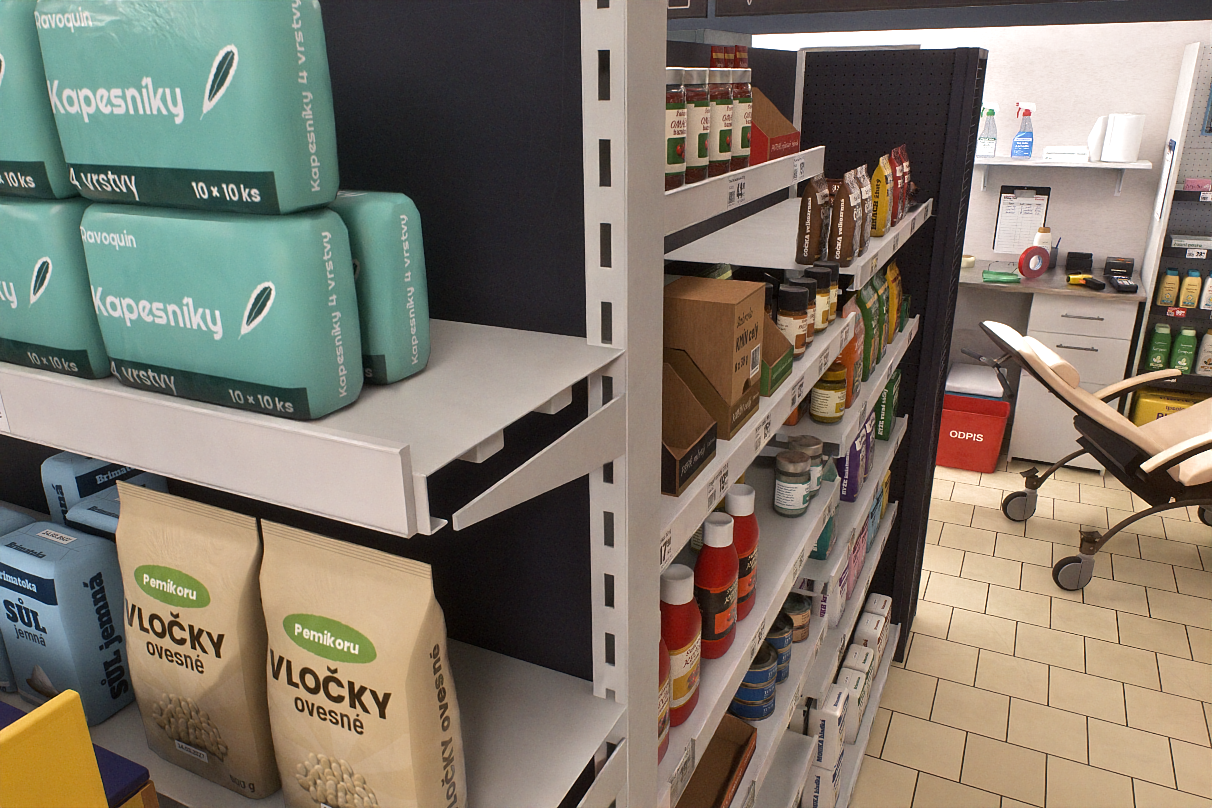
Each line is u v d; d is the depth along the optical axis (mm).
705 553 1131
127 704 668
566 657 698
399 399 484
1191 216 4098
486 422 450
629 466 599
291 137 404
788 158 1292
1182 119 3666
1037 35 4189
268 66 389
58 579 604
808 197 1573
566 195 570
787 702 1516
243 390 453
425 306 513
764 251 1748
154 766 611
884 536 2468
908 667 2831
